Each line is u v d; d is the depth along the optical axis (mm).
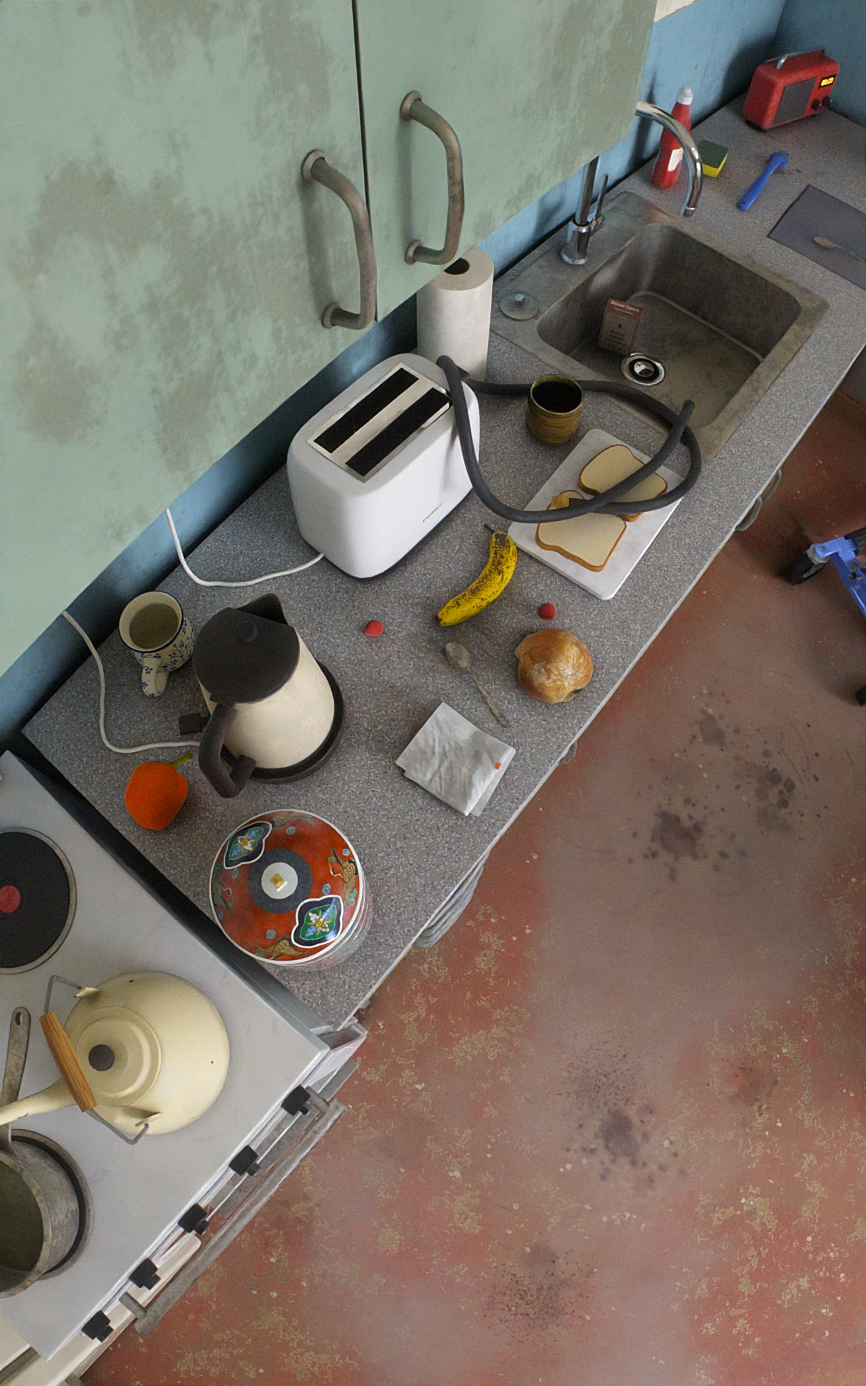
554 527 1150
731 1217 1625
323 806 1041
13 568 458
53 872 992
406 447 998
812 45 1522
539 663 1049
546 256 1378
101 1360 1513
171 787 983
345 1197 1659
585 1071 1750
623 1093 1731
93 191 332
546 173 644
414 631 1122
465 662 1102
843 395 2318
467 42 450
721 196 1465
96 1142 886
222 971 960
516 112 547
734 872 1899
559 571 1147
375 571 1124
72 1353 928
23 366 371
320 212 469
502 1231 1630
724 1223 1621
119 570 1072
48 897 981
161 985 866
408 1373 1518
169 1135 892
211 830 1031
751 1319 1538
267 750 972
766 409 1261
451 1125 1714
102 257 364
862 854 1906
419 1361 1528
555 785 1977
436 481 1064
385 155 475
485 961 1839
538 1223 1635
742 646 2099
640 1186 1658
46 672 1071
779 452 1230
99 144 316
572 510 1119
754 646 2099
